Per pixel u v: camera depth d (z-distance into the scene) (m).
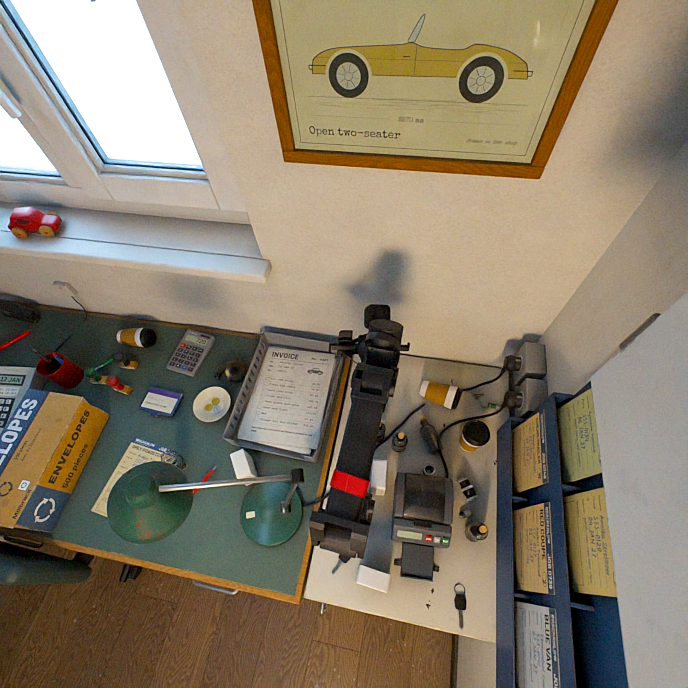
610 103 0.521
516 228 0.722
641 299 0.593
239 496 1.014
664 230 0.562
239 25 0.525
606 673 0.540
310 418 1.091
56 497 0.994
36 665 1.473
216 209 0.946
